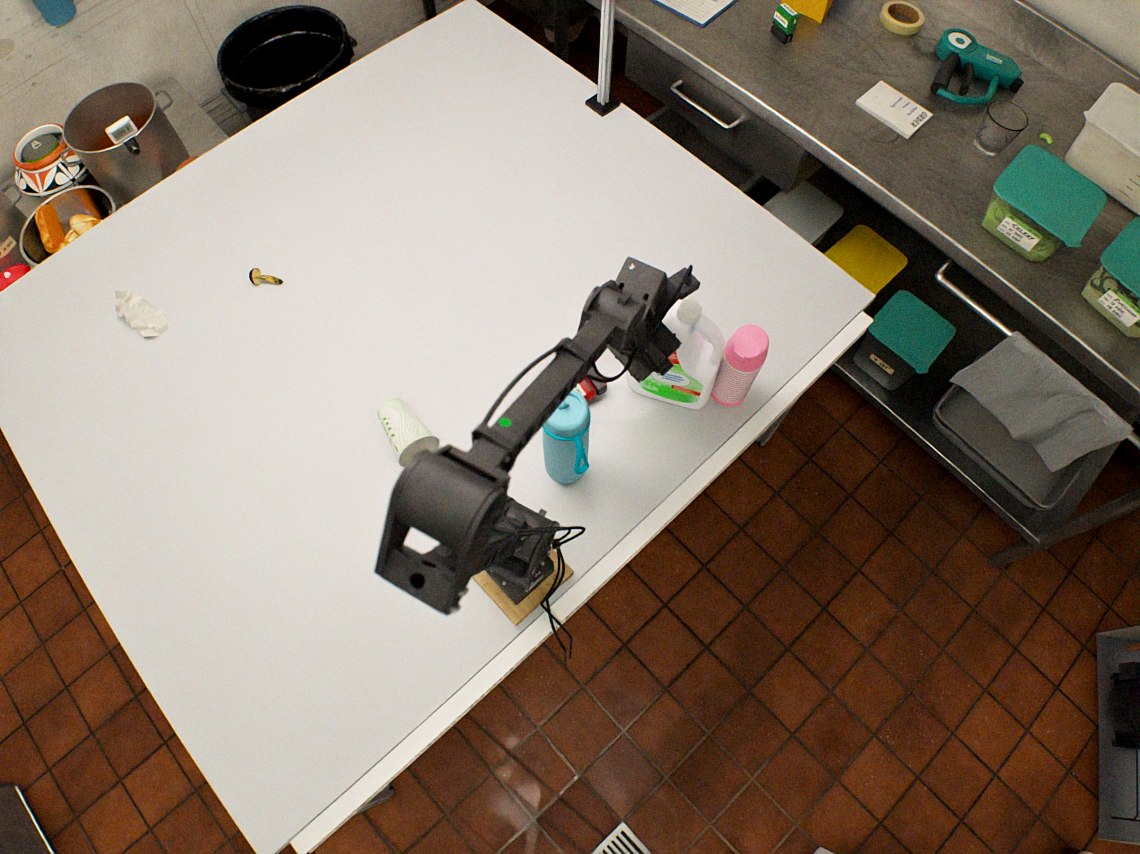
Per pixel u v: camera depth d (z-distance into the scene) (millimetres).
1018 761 1718
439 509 585
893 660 1834
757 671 1828
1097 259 1281
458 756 1745
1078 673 1806
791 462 2068
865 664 1831
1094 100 1471
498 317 1344
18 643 1844
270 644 1097
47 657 1831
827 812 1682
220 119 2243
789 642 1858
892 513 2002
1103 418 1202
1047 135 1405
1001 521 1988
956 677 1811
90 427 1253
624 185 1477
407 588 637
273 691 1067
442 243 1416
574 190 1472
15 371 1303
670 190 1472
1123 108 1281
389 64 1641
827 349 1318
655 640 1863
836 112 1431
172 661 1084
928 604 1893
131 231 1441
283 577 1141
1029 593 1900
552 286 1372
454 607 632
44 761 1717
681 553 1960
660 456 1227
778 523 1993
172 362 1308
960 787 1697
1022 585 1910
